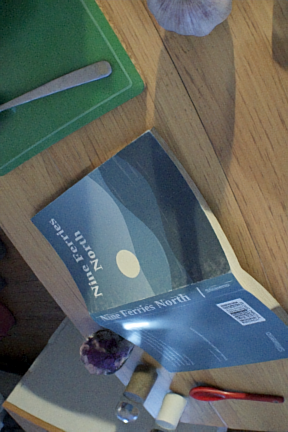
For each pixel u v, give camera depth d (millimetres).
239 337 343
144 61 241
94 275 372
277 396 405
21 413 916
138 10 220
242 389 429
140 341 412
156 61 237
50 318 2141
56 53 257
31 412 919
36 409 928
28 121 308
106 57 244
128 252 333
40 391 981
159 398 538
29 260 451
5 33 263
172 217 292
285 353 333
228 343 357
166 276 314
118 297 358
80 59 252
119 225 326
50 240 387
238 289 278
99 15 226
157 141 264
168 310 331
